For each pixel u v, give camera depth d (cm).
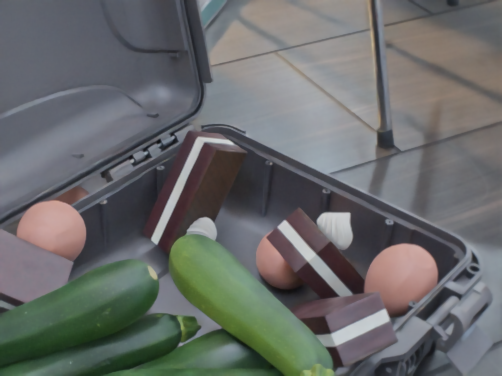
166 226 87.1
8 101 83.3
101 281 64.9
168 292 86.5
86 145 88.2
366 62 127.8
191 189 85.1
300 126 113.3
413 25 138.1
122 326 65.8
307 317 66.8
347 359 64.1
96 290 64.7
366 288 78.0
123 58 92.7
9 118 83.3
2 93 82.6
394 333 65.8
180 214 85.9
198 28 91.2
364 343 64.8
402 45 132.4
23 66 83.8
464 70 126.3
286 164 90.3
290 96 119.5
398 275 74.8
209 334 68.1
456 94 120.6
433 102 118.8
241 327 63.6
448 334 71.4
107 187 85.4
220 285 65.6
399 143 110.4
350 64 127.3
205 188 85.4
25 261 71.1
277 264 83.0
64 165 84.9
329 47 131.5
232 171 87.0
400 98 119.5
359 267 88.1
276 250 83.4
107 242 87.7
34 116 85.4
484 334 74.1
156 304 85.1
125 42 92.2
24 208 80.8
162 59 94.8
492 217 98.3
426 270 74.8
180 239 70.8
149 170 89.1
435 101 119.0
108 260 88.6
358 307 65.1
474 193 101.9
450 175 104.8
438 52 130.7
